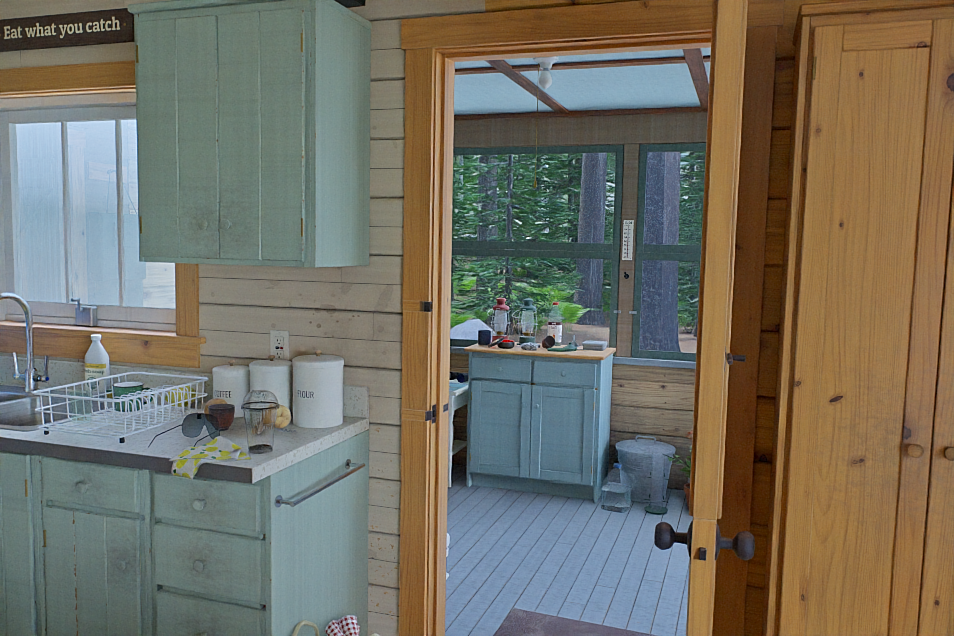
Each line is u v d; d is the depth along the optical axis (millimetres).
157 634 2166
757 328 2139
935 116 1715
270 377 2436
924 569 1799
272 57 2162
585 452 4591
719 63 1324
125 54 2736
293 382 2416
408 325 2465
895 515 1814
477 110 4935
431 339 2464
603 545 3962
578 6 2215
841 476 1843
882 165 1762
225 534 2070
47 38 2814
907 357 1779
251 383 2463
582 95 4380
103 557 2203
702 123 4669
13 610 2330
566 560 3762
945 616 1792
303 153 2160
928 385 1764
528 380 4663
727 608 2228
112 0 2735
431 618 2577
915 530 1797
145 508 2167
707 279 1360
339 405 2428
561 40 2252
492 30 2299
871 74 1753
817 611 1886
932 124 1718
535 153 5008
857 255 1793
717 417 1375
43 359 2970
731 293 1447
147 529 2171
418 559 2523
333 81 2237
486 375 4744
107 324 2965
